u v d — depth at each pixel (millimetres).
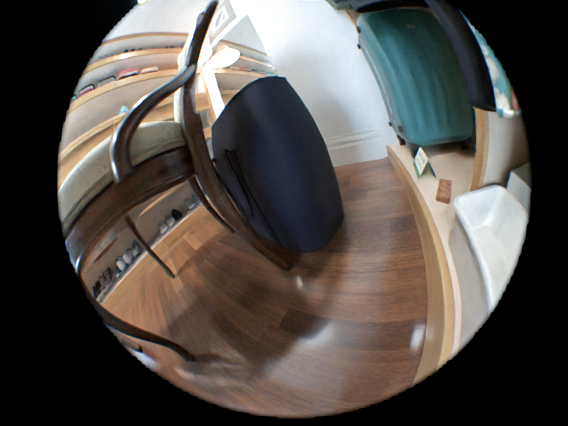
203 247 541
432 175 283
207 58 781
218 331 147
